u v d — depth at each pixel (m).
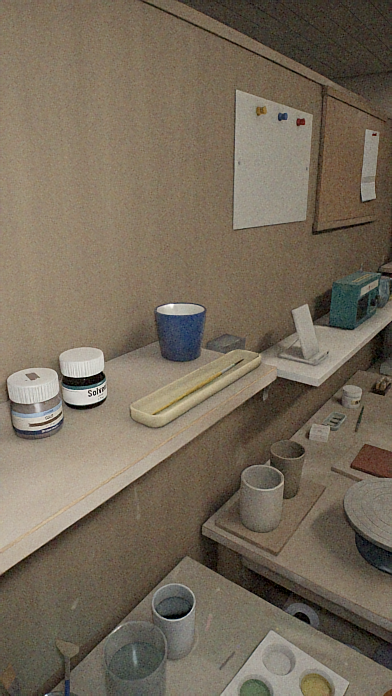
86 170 0.545
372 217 1.501
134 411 0.460
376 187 1.488
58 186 0.518
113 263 0.612
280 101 0.890
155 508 0.812
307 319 0.993
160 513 0.829
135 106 0.588
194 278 0.771
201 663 0.710
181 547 0.918
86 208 0.557
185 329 0.606
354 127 1.219
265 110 0.817
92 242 0.576
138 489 0.759
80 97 0.517
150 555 0.829
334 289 1.189
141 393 0.534
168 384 0.519
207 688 0.672
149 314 0.694
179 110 0.658
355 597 0.781
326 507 1.011
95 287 0.595
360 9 2.467
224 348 0.818
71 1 0.481
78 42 0.499
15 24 0.437
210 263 0.801
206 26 0.662
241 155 0.809
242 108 0.783
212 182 0.759
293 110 0.935
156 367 0.611
